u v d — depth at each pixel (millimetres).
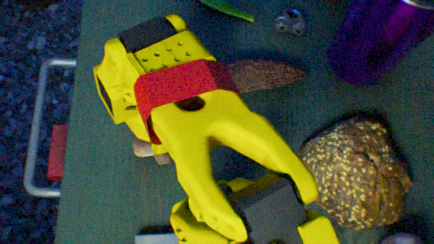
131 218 539
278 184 291
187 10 637
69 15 1328
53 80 1262
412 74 638
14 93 1245
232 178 566
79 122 571
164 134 318
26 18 1309
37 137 581
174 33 353
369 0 503
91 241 527
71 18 1334
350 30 554
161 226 539
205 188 293
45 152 1193
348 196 536
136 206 544
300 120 600
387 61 559
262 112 598
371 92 623
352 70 596
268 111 599
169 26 361
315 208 564
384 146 564
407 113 618
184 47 341
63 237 525
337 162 542
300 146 588
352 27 548
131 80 334
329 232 294
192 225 361
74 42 1301
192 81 324
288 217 291
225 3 637
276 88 611
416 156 599
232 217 283
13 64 1265
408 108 620
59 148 668
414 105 622
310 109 606
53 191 560
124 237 532
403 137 606
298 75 600
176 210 425
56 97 1251
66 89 1256
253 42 630
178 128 316
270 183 294
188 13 635
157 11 632
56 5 1334
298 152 570
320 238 292
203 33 628
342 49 585
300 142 590
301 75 602
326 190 543
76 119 572
